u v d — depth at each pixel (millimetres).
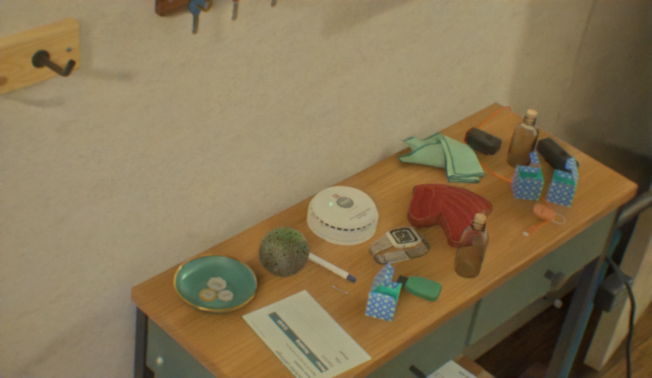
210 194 1574
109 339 1580
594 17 2177
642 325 2804
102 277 1497
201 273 1544
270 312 1513
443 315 1559
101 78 1307
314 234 1655
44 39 1195
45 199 1344
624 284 2133
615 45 2317
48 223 1369
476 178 1813
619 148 2641
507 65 2021
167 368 1556
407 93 1820
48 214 1361
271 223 1661
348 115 1726
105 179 1401
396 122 1842
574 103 2321
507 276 1655
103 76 1307
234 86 1489
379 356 1478
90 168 1371
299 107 1621
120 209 1451
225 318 1494
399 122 1849
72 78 1274
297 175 1710
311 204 1672
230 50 1446
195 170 1522
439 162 1822
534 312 2758
